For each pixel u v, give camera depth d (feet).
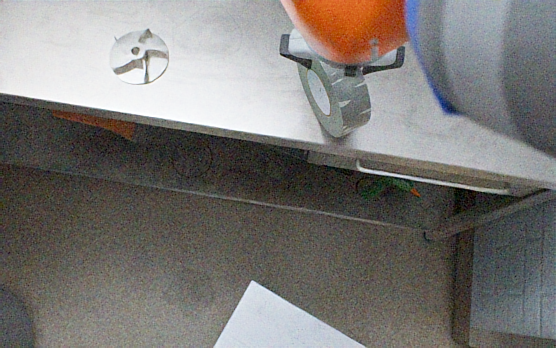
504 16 0.558
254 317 2.158
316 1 1.009
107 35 2.648
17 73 2.574
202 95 2.560
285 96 2.568
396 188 4.879
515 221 4.054
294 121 2.529
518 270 3.873
